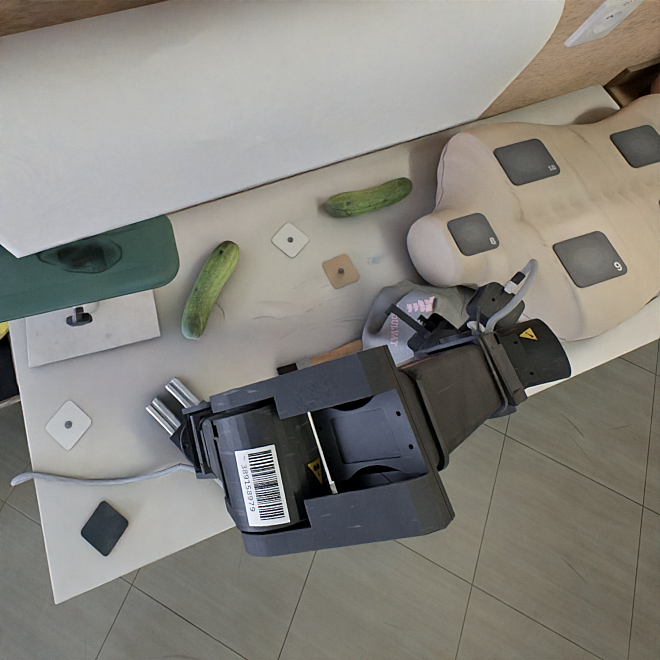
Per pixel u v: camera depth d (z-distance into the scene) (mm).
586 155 696
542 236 629
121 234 503
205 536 570
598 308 596
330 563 1270
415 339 565
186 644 1186
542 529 1325
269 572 1256
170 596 1225
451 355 315
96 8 357
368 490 210
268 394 242
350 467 236
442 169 748
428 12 319
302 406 232
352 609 1230
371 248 741
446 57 342
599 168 687
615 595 1266
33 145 278
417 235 689
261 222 752
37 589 1220
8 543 1259
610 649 1217
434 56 337
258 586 1242
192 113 300
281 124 339
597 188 674
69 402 625
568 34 679
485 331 434
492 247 631
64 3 344
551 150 688
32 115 271
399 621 1223
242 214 757
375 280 719
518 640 1217
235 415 246
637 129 734
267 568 1260
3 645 1170
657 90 869
